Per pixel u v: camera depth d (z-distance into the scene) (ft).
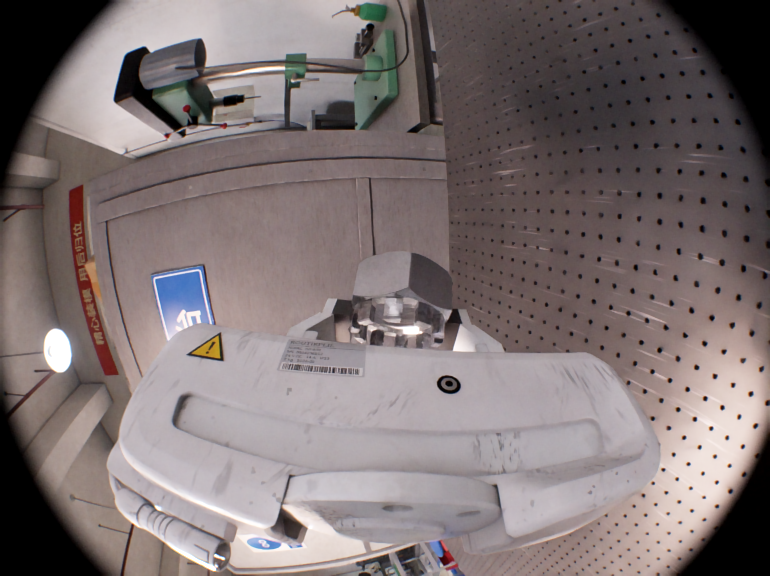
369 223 1.920
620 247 0.713
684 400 0.461
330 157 1.724
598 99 0.611
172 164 1.324
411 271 0.381
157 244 1.417
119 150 4.548
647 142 0.501
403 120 2.117
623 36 0.372
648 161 0.523
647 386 0.619
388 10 1.850
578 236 0.887
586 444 0.212
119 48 1.288
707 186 0.342
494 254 1.409
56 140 3.437
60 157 3.858
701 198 0.378
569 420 0.236
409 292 0.369
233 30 2.301
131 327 1.433
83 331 5.971
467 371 0.305
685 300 0.484
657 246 0.584
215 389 0.242
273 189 1.647
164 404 0.205
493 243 1.402
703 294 0.417
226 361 0.280
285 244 1.767
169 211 1.402
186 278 1.545
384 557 13.369
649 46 0.307
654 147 0.489
